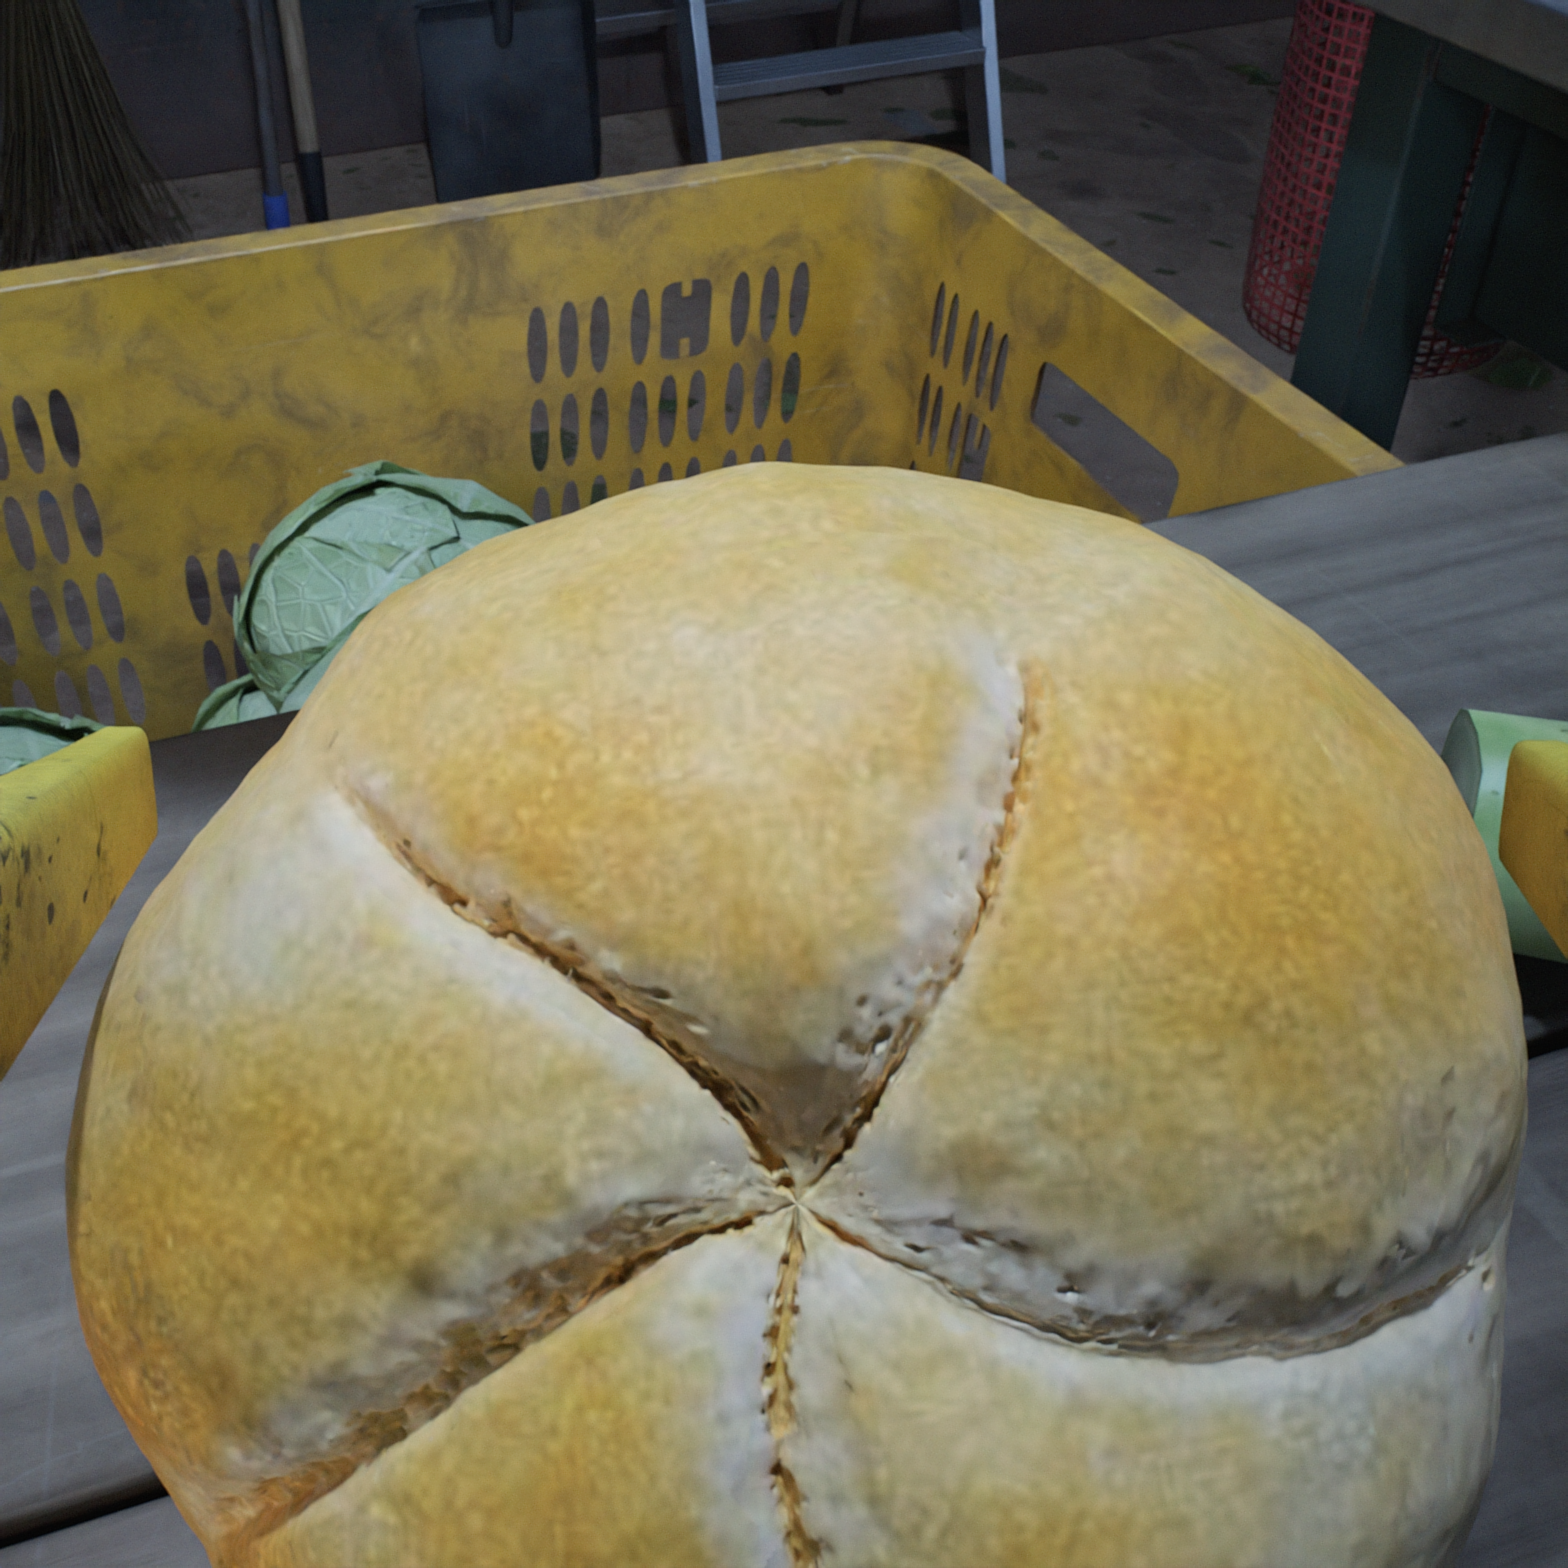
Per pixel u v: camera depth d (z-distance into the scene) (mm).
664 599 125
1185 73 2961
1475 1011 116
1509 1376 245
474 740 122
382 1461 118
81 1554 230
